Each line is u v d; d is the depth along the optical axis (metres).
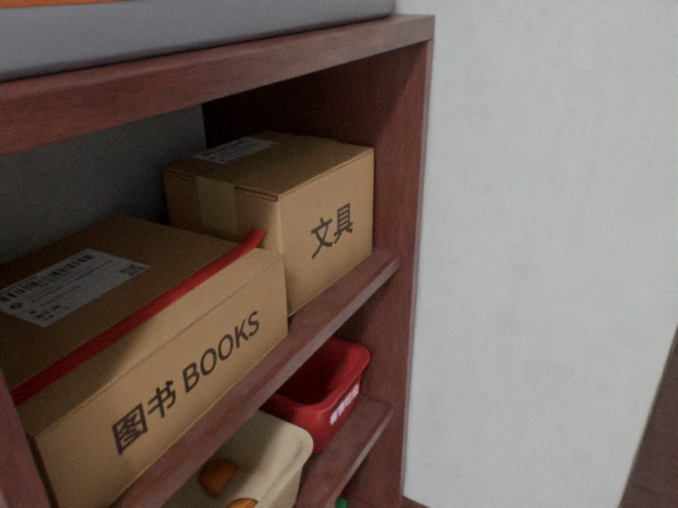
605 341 0.625
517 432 0.739
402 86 0.582
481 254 0.658
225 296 0.419
